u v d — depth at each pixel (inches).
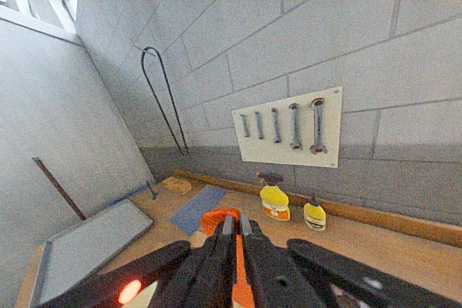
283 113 14.34
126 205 25.01
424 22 7.94
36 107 31.37
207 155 26.80
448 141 9.25
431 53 8.23
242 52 14.61
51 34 33.81
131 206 24.30
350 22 9.52
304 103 12.82
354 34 9.64
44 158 31.87
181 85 22.50
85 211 37.47
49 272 13.58
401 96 9.60
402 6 8.13
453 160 9.47
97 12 27.91
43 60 32.77
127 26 24.16
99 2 26.01
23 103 29.85
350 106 11.40
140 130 42.38
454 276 8.97
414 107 9.47
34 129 30.90
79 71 38.41
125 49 27.71
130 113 41.18
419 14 7.93
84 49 39.72
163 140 35.70
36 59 31.85
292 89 13.35
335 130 12.31
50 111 33.18
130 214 21.84
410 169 10.91
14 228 27.85
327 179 15.11
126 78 32.92
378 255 10.85
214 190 25.87
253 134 17.70
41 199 31.08
